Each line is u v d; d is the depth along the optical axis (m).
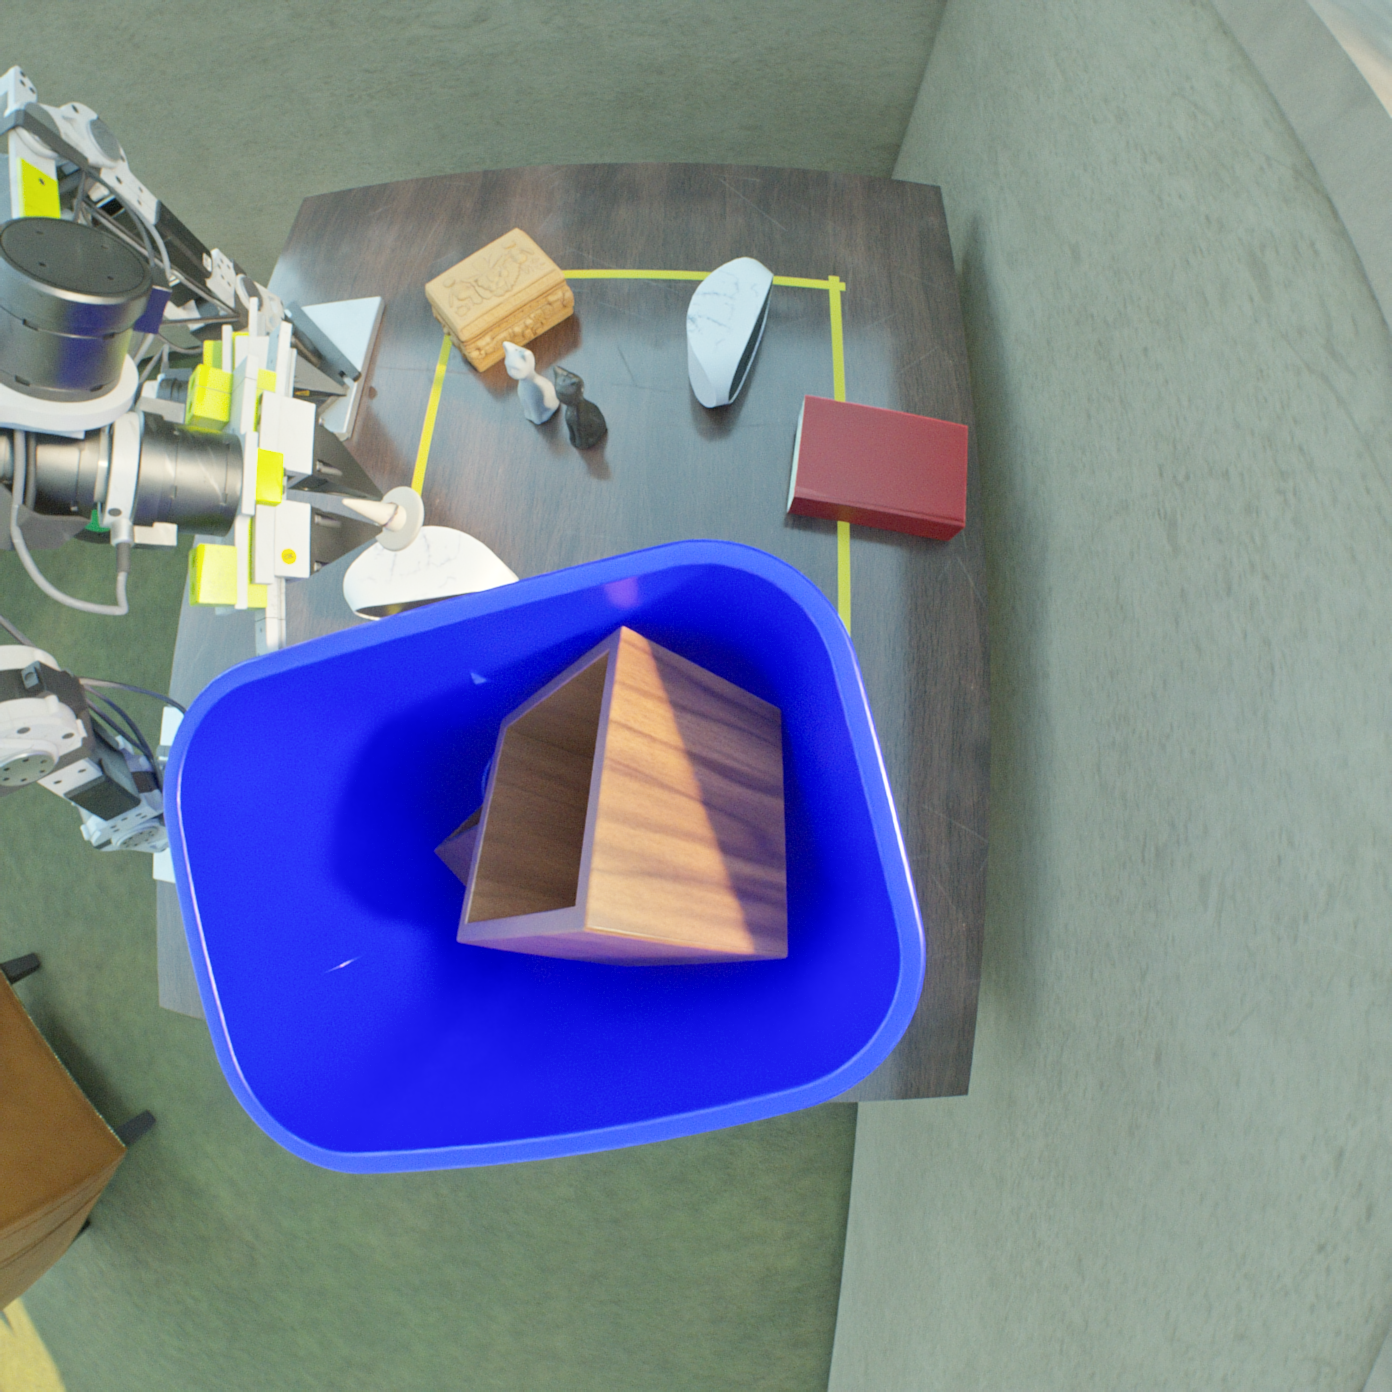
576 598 0.258
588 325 0.682
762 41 0.832
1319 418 0.286
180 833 0.235
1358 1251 0.190
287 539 0.278
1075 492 0.592
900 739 0.620
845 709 0.243
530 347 0.678
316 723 0.324
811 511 0.635
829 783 0.293
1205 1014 0.372
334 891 0.338
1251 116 0.274
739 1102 0.223
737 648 0.374
